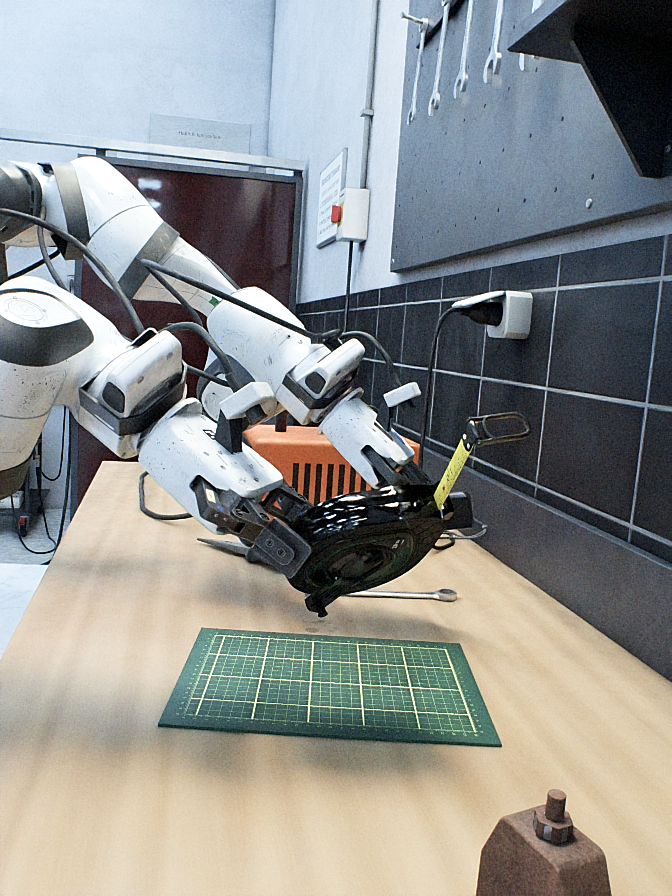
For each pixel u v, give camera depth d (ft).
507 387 4.140
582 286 3.405
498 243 4.143
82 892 1.454
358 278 7.683
